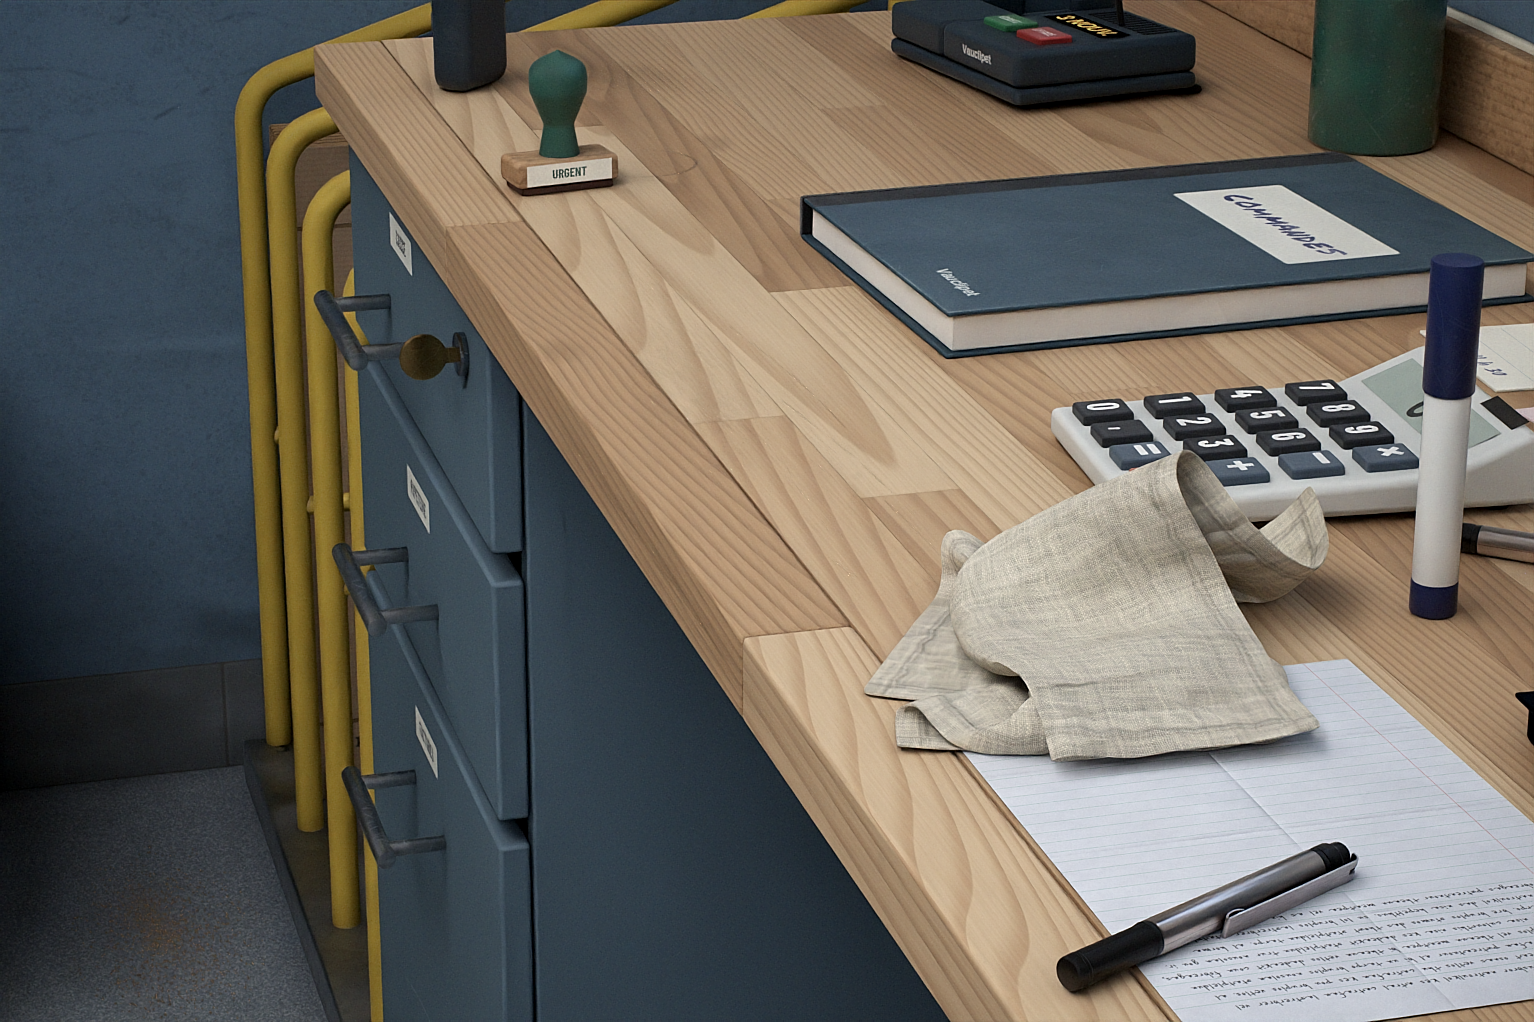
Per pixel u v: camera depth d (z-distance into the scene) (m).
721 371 1.581
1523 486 1.405
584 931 1.959
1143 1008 1.022
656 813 1.947
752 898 1.981
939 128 2.000
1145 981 1.038
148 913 2.838
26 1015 2.679
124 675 3.052
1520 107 1.905
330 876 2.813
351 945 2.701
